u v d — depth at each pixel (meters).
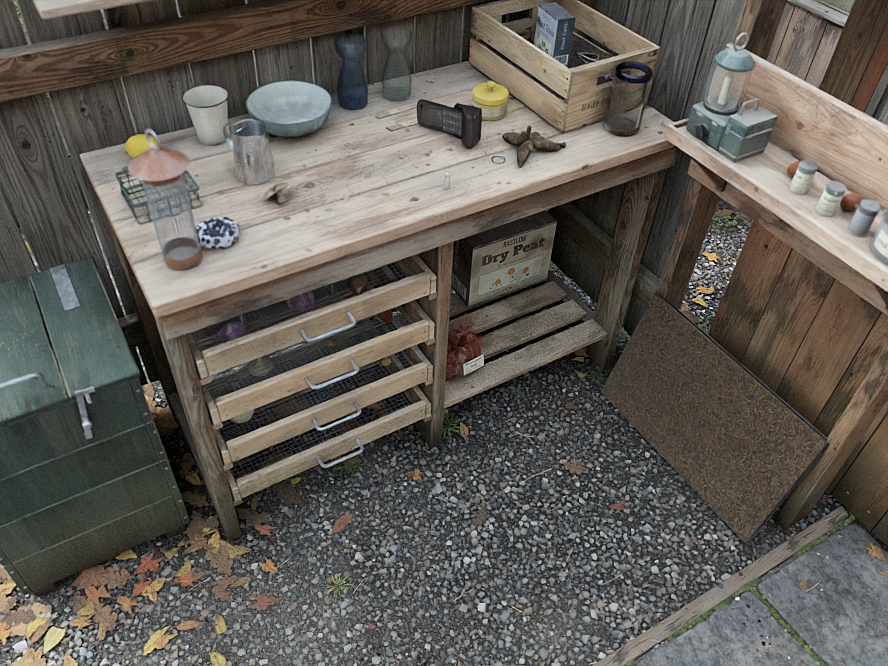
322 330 1.658
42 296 1.704
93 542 1.820
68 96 1.636
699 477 2.120
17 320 1.649
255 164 1.592
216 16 1.656
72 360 1.574
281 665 1.768
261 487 1.899
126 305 2.045
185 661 1.765
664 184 2.105
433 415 2.100
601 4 2.077
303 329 1.625
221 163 1.675
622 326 2.498
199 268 1.427
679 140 1.650
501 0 1.971
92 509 1.747
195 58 1.687
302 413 1.814
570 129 1.817
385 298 1.698
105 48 1.578
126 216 1.531
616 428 2.296
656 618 1.881
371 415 2.296
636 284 2.295
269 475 1.886
